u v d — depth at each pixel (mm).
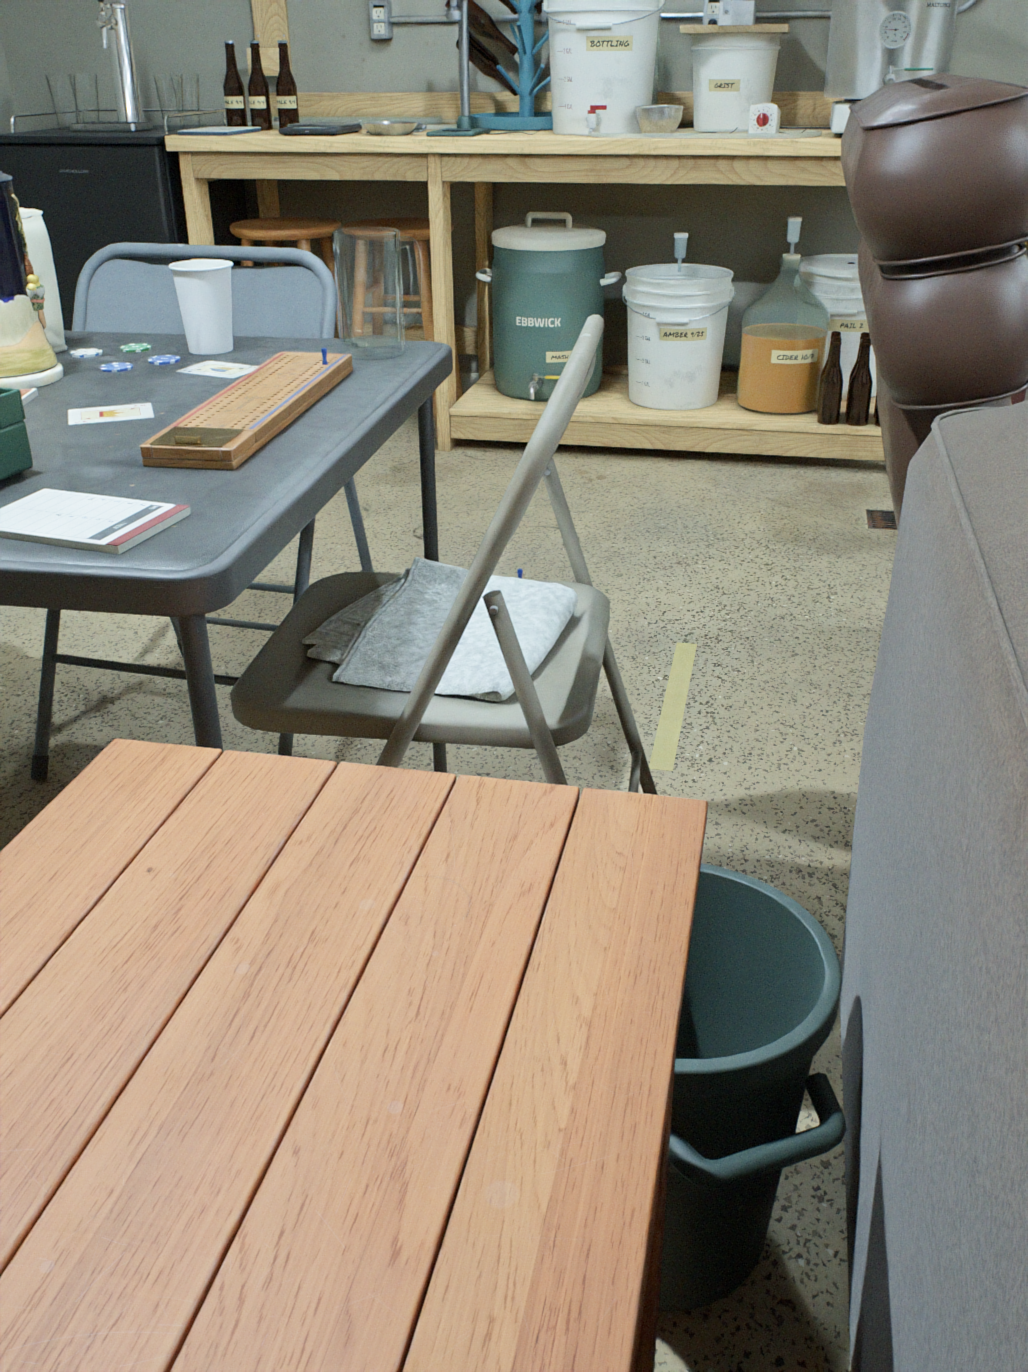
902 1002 837
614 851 790
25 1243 533
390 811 834
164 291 1961
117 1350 488
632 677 2347
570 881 762
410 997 669
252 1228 539
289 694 1313
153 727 2187
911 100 1467
